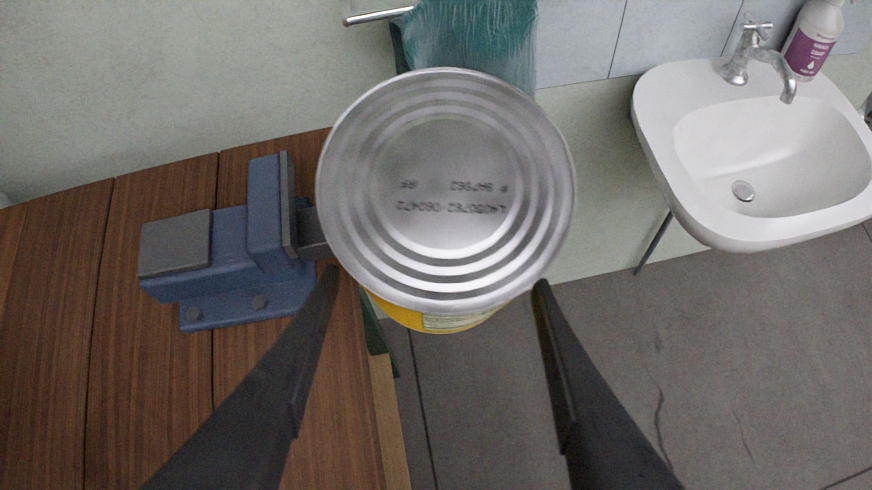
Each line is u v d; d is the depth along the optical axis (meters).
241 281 0.479
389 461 1.029
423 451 1.234
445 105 0.156
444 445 1.238
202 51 0.599
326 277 0.173
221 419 0.113
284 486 0.415
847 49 0.761
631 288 1.407
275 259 0.428
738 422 1.188
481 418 1.265
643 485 0.102
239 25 0.580
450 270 0.144
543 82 0.746
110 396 0.464
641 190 1.078
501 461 1.207
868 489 1.043
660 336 1.329
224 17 0.566
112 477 0.422
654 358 1.301
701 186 0.767
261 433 0.111
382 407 1.088
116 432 0.445
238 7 0.559
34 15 0.489
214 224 0.482
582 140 0.894
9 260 0.558
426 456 1.227
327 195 0.149
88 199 0.594
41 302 0.523
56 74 0.566
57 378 0.475
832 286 1.341
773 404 1.197
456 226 0.147
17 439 0.441
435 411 1.283
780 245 0.594
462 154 0.152
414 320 0.181
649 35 0.693
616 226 1.201
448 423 1.265
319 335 0.152
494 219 0.148
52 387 0.470
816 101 0.695
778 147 0.764
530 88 0.629
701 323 1.335
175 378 0.471
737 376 1.249
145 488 0.093
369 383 0.484
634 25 0.674
